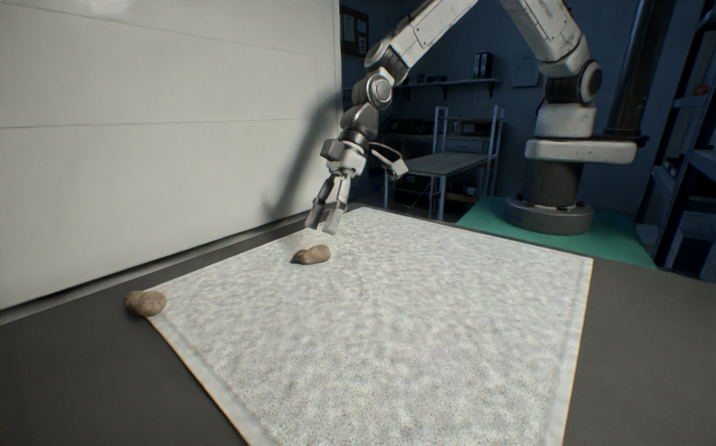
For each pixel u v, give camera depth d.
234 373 0.239
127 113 0.357
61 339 0.283
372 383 0.228
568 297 0.330
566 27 0.493
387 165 0.453
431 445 0.186
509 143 3.145
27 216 0.311
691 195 1.100
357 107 0.420
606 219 0.693
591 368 0.245
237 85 0.452
